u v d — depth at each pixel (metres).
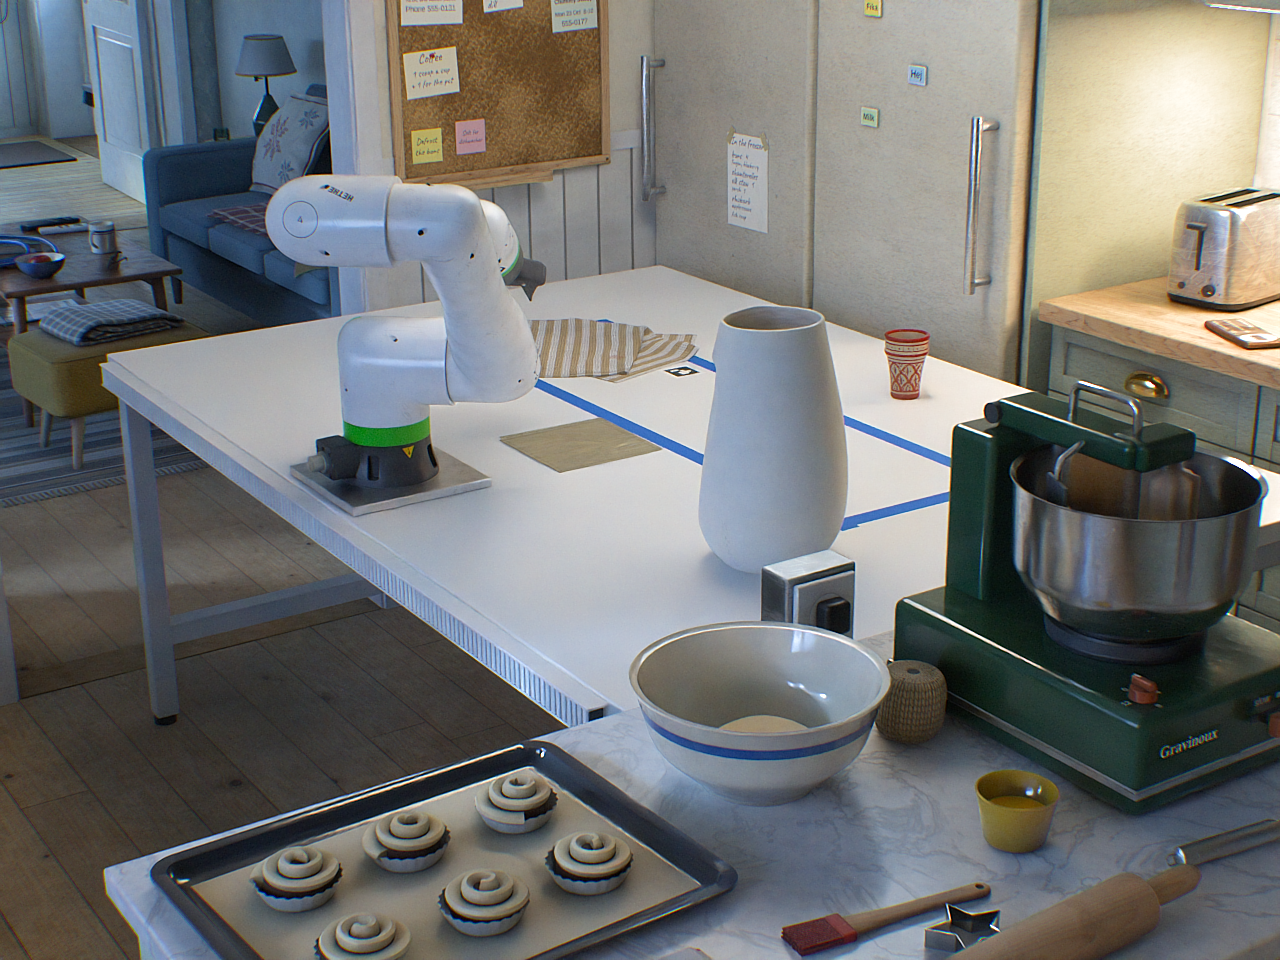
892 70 3.819
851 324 4.085
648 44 4.524
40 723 4.000
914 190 3.833
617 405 3.399
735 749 1.835
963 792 1.947
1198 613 1.903
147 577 3.868
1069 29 3.546
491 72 4.302
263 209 6.724
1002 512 2.087
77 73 10.911
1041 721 1.957
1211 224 3.544
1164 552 1.866
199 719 4.010
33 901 3.352
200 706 4.068
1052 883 1.783
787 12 4.062
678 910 1.712
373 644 4.358
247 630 4.428
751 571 2.652
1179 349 3.397
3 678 4.063
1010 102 3.561
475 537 2.799
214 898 1.765
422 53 4.195
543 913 1.735
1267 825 1.827
